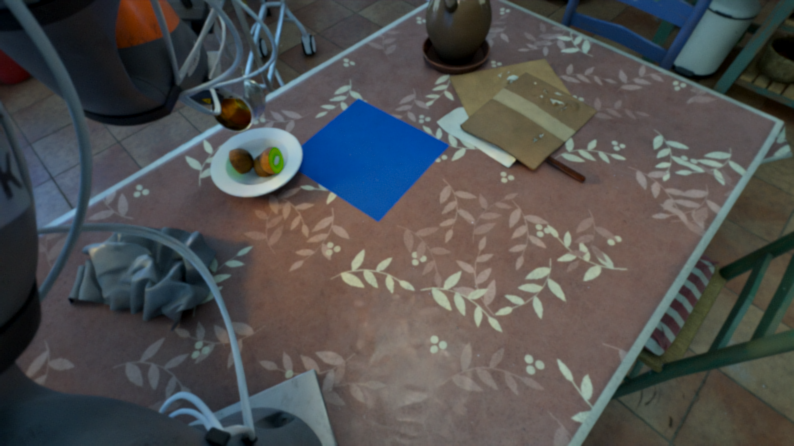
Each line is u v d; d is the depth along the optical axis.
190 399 0.360
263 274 0.737
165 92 0.448
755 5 1.880
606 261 0.736
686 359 0.844
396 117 0.964
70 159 1.926
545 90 0.990
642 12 2.540
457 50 0.996
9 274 0.163
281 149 0.872
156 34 0.416
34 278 0.196
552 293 0.704
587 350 0.644
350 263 0.746
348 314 0.690
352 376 0.633
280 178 0.811
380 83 1.037
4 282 0.161
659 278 0.710
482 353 0.649
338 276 0.731
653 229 0.771
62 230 0.296
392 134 0.932
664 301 0.684
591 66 1.057
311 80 1.039
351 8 2.636
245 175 0.854
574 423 0.584
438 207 0.813
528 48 1.108
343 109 0.984
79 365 0.651
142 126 2.045
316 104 0.994
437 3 0.936
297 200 0.830
